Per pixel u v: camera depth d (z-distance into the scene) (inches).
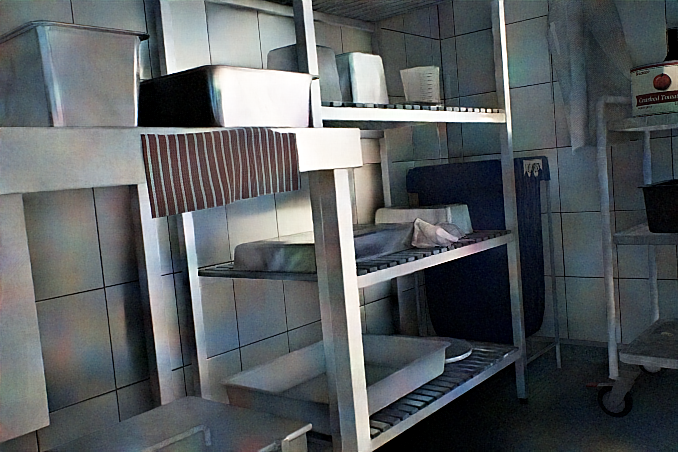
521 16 100.78
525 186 91.64
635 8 90.59
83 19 60.83
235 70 39.19
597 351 99.33
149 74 66.20
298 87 43.84
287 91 43.01
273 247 63.65
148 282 62.61
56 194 58.54
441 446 74.72
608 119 92.57
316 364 79.51
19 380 29.10
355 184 91.70
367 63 67.31
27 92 34.88
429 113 68.48
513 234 83.38
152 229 63.02
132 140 32.95
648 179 89.69
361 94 66.25
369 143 94.38
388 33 98.50
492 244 78.97
